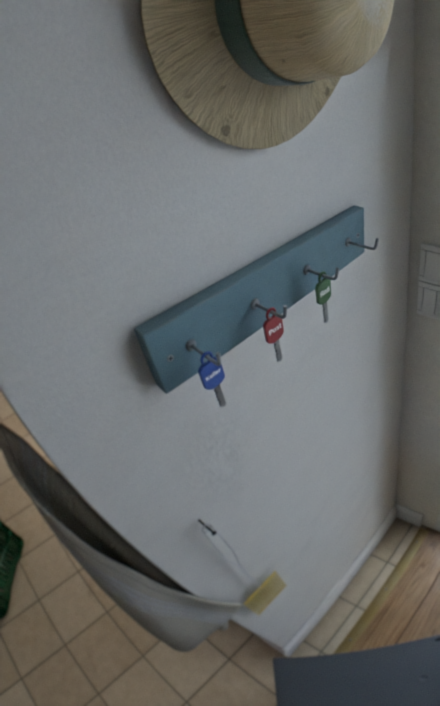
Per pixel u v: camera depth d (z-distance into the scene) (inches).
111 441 9.60
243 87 12.90
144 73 10.10
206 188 13.00
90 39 8.29
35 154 7.48
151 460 11.07
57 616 17.20
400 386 33.68
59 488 8.83
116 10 8.76
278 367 17.80
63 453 7.86
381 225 25.06
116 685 12.36
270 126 14.77
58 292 8.33
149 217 11.06
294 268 16.86
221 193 13.64
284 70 12.19
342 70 12.48
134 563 10.49
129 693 12.06
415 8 24.47
